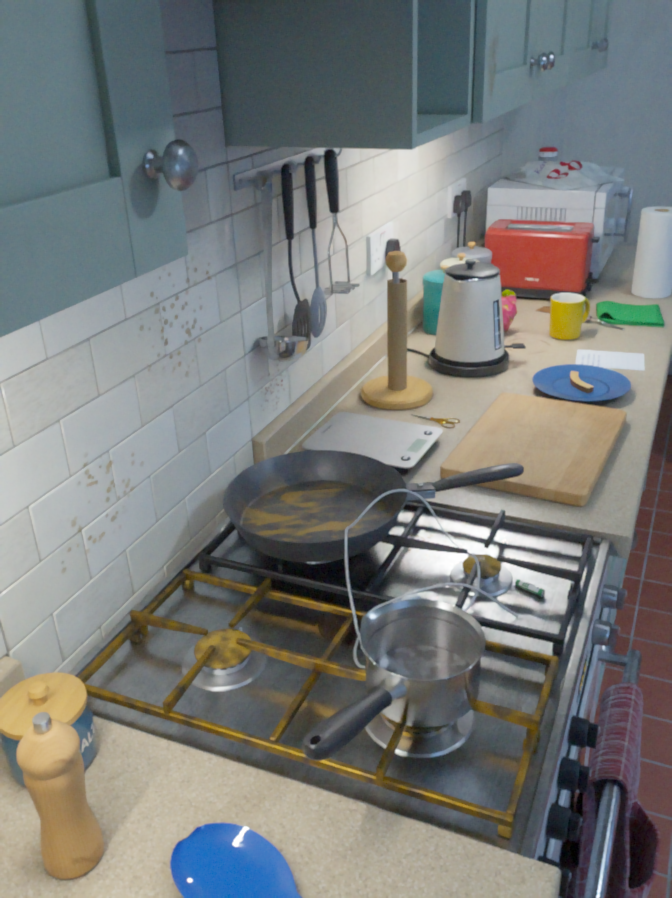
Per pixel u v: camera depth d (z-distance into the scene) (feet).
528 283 7.672
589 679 3.897
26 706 2.915
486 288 5.945
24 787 2.939
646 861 4.175
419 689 2.930
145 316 3.756
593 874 3.148
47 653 3.478
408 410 5.653
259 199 4.542
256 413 4.877
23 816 2.831
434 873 2.591
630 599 8.571
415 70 3.702
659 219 7.346
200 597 3.969
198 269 4.096
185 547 4.365
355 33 3.702
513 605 3.838
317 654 3.584
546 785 2.912
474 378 6.115
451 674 3.226
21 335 3.080
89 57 1.773
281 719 3.142
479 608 3.826
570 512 4.431
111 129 1.843
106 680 3.485
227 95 4.054
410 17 3.587
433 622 3.315
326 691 3.384
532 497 4.581
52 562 3.423
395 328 5.606
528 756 2.948
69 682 3.014
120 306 3.583
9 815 2.837
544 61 5.391
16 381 3.092
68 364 3.337
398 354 5.685
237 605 3.905
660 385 5.888
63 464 3.396
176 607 3.907
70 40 1.716
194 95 3.855
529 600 3.867
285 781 2.921
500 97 4.876
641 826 4.232
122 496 3.794
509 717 3.070
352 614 3.681
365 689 3.387
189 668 3.517
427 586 3.987
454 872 2.592
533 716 3.043
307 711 3.290
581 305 6.653
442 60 4.486
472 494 4.630
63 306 1.771
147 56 1.905
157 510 4.074
